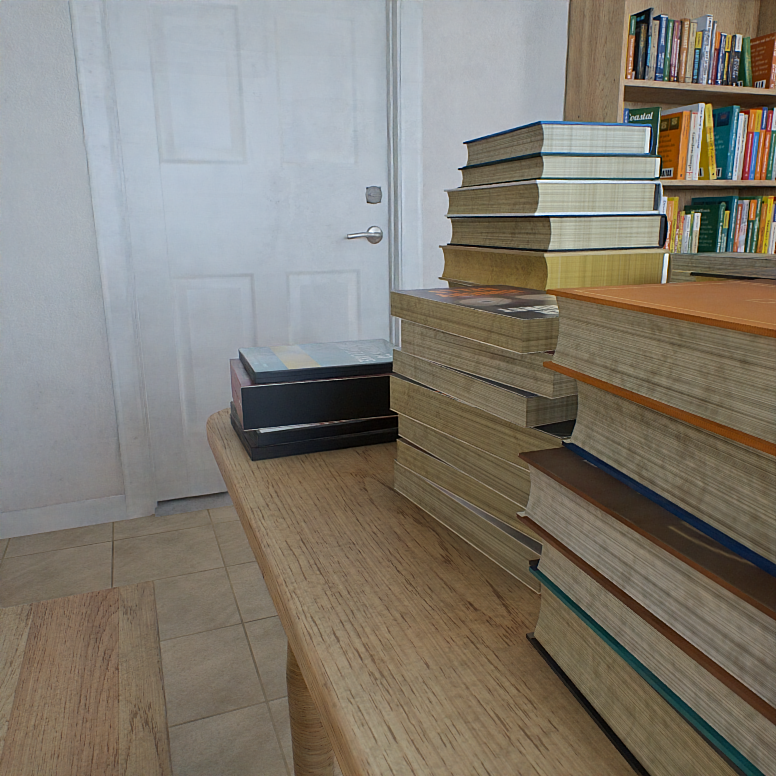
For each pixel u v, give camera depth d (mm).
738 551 234
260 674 1510
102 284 2111
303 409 665
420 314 499
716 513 249
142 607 943
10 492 2161
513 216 691
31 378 2110
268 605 1778
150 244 2219
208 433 768
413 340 518
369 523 516
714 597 230
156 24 2096
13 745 700
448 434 484
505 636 376
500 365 430
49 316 2090
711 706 243
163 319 2285
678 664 258
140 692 774
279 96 2268
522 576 431
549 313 407
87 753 687
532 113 2524
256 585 1876
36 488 2186
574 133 654
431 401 497
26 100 1948
